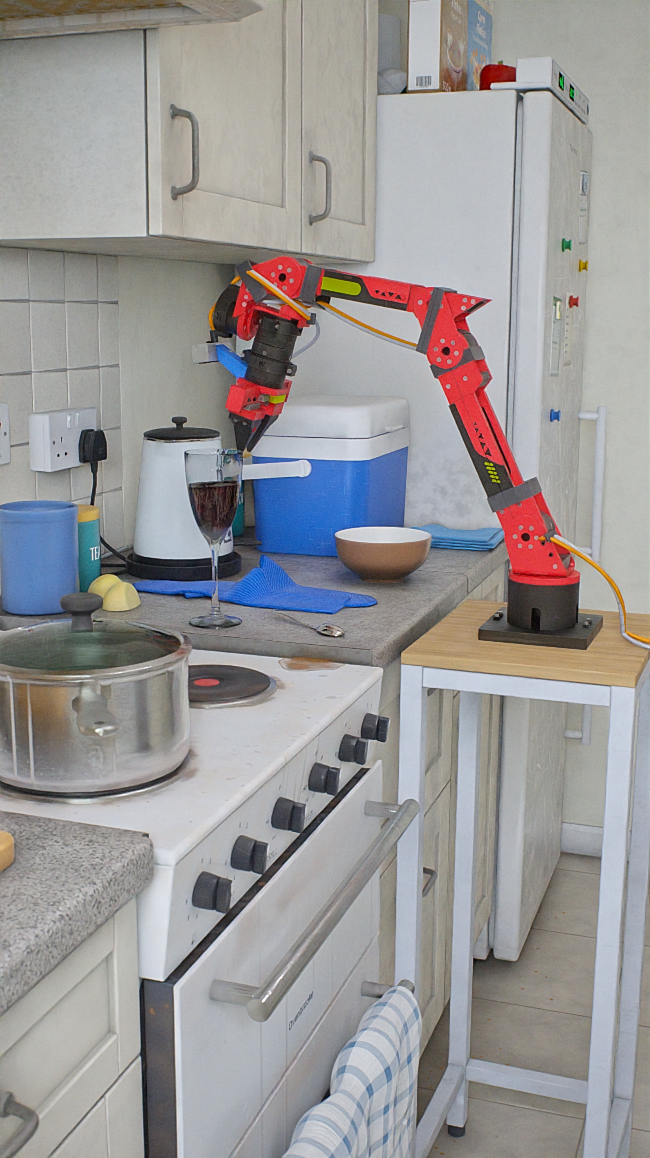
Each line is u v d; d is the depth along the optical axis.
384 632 1.665
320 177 2.102
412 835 1.682
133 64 1.536
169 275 2.316
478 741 1.966
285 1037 1.319
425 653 1.634
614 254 2.927
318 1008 1.419
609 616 1.839
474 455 1.696
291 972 1.139
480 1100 2.199
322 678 1.520
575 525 2.915
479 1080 2.064
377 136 2.363
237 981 1.178
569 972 2.633
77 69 1.560
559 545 1.743
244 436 1.809
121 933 1.014
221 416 2.582
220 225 1.729
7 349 1.843
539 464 2.395
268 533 2.198
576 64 2.874
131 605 1.785
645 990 2.562
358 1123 1.319
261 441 2.165
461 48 2.453
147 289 2.239
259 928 1.223
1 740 1.139
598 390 2.997
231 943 1.157
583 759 3.179
